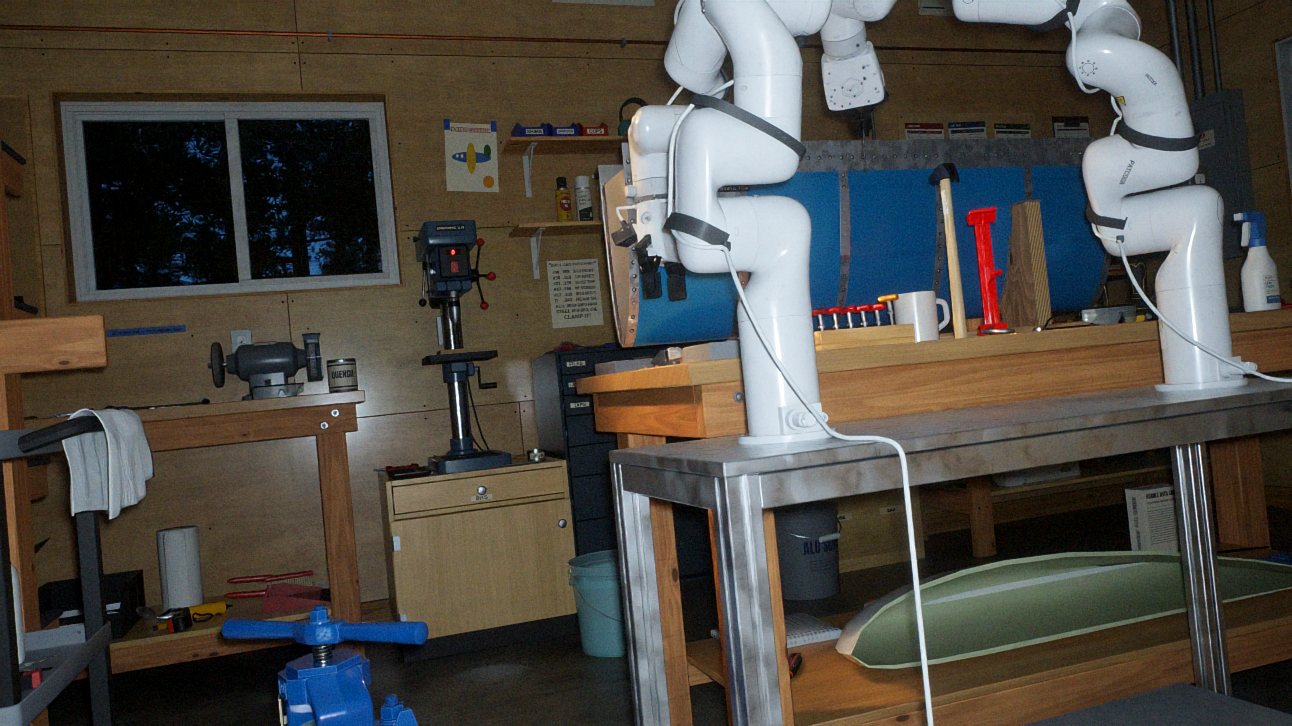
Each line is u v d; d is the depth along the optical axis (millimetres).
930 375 1680
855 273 1998
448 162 3797
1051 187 2129
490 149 3853
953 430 1091
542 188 3914
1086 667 1800
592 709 2452
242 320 3532
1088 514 4543
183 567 3100
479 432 3783
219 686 3005
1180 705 1471
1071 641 1935
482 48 3865
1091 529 4173
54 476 3316
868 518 3835
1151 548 2517
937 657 1839
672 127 1488
